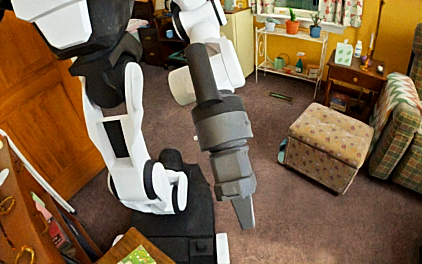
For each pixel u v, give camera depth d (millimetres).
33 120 1000
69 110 1199
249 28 2166
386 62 1600
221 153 307
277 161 1480
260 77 2498
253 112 1960
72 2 309
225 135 296
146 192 635
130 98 535
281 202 1224
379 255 837
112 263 349
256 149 1594
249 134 313
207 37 407
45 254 317
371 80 1204
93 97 533
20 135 942
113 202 1328
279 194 1270
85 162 1406
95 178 1508
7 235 336
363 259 850
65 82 1117
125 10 453
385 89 1160
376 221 997
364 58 1295
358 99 1804
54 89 1072
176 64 3097
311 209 1154
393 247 841
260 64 2326
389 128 966
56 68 1037
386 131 1002
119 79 528
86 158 1406
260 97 2149
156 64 3123
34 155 1048
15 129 906
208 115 306
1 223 361
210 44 382
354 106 1524
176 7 468
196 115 320
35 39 864
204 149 324
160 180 663
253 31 2331
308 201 1199
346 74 1303
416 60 1036
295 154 1250
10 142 741
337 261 883
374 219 1010
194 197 1131
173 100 2274
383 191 1138
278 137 1669
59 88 1098
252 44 2340
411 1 1111
